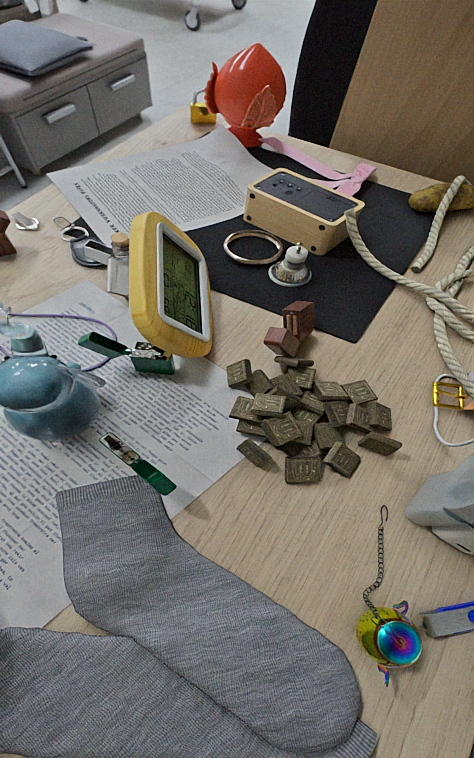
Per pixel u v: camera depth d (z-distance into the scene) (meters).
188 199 0.541
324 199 0.474
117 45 1.702
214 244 0.498
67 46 1.532
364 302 0.462
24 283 0.450
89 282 0.455
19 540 0.311
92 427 0.364
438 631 0.288
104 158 0.584
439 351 0.435
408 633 0.267
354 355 0.425
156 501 0.325
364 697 0.273
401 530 0.333
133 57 1.788
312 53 0.616
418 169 0.659
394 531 0.333
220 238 0.504
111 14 2.811
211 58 2.542
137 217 0.357
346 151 0.684
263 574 0.310
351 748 0.252
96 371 0.395
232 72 0.518
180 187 0.554
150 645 0.269
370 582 0.311
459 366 0.410
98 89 1.747
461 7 0.473
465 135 0.587
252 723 0.250
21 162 1.715
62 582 0.298
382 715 0.269
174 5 2.969
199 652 0.268
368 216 0.545
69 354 0.403
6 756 0.247
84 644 0.270
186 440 0.363
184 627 0.278
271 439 0.351
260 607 0.290
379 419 0.367
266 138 0.612
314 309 0.452
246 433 0.358
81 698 0.257
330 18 0.572
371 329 0.445
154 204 0.530
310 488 0.347
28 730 0.248
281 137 0.643
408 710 0.271
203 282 0.418
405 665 0.261
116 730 0.251
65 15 1.825
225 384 0.396
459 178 0.526
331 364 0.417
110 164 0.576
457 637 0.295
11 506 0.324
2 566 0.301
